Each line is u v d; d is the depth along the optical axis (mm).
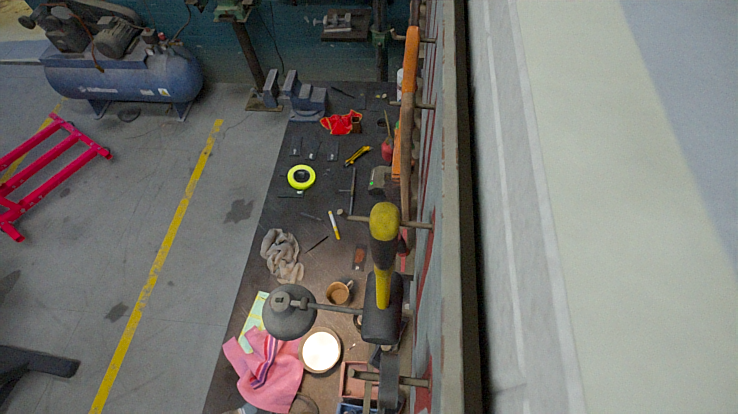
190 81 2944
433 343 249
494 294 229
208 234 2612
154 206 2768
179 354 2195
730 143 166
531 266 165
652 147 167
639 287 135
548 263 146
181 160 2989
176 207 2750
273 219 1603
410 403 588
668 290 134
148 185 2876
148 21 2961
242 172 2884
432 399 233
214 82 3454
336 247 1513
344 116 1890
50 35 2721
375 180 1596
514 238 193
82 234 2679
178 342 2232
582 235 147
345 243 1520
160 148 3072
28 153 3139
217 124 3175
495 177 244
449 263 228
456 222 242
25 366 2131
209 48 3125
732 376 118
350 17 2130
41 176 2995
